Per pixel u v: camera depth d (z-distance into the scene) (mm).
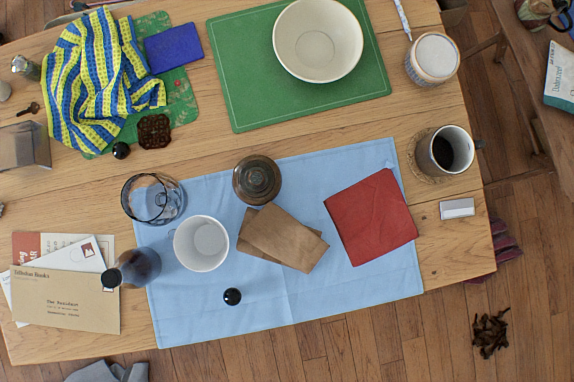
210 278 866
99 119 871
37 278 856
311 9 840
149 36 881
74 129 831
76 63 861
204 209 870
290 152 876
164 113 876
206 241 862
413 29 887
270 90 874
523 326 1600
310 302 863
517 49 967
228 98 873
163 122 870
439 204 874
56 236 867
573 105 925
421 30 887
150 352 1590
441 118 880
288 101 873
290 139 877
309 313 861
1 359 1583
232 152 875
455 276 869
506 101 1631
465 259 870
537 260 1609
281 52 839
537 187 1620
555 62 937
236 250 868
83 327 857
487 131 1626
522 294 1604
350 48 844
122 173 873
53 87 859
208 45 883
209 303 864
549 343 1597
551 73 939
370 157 876
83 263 859
